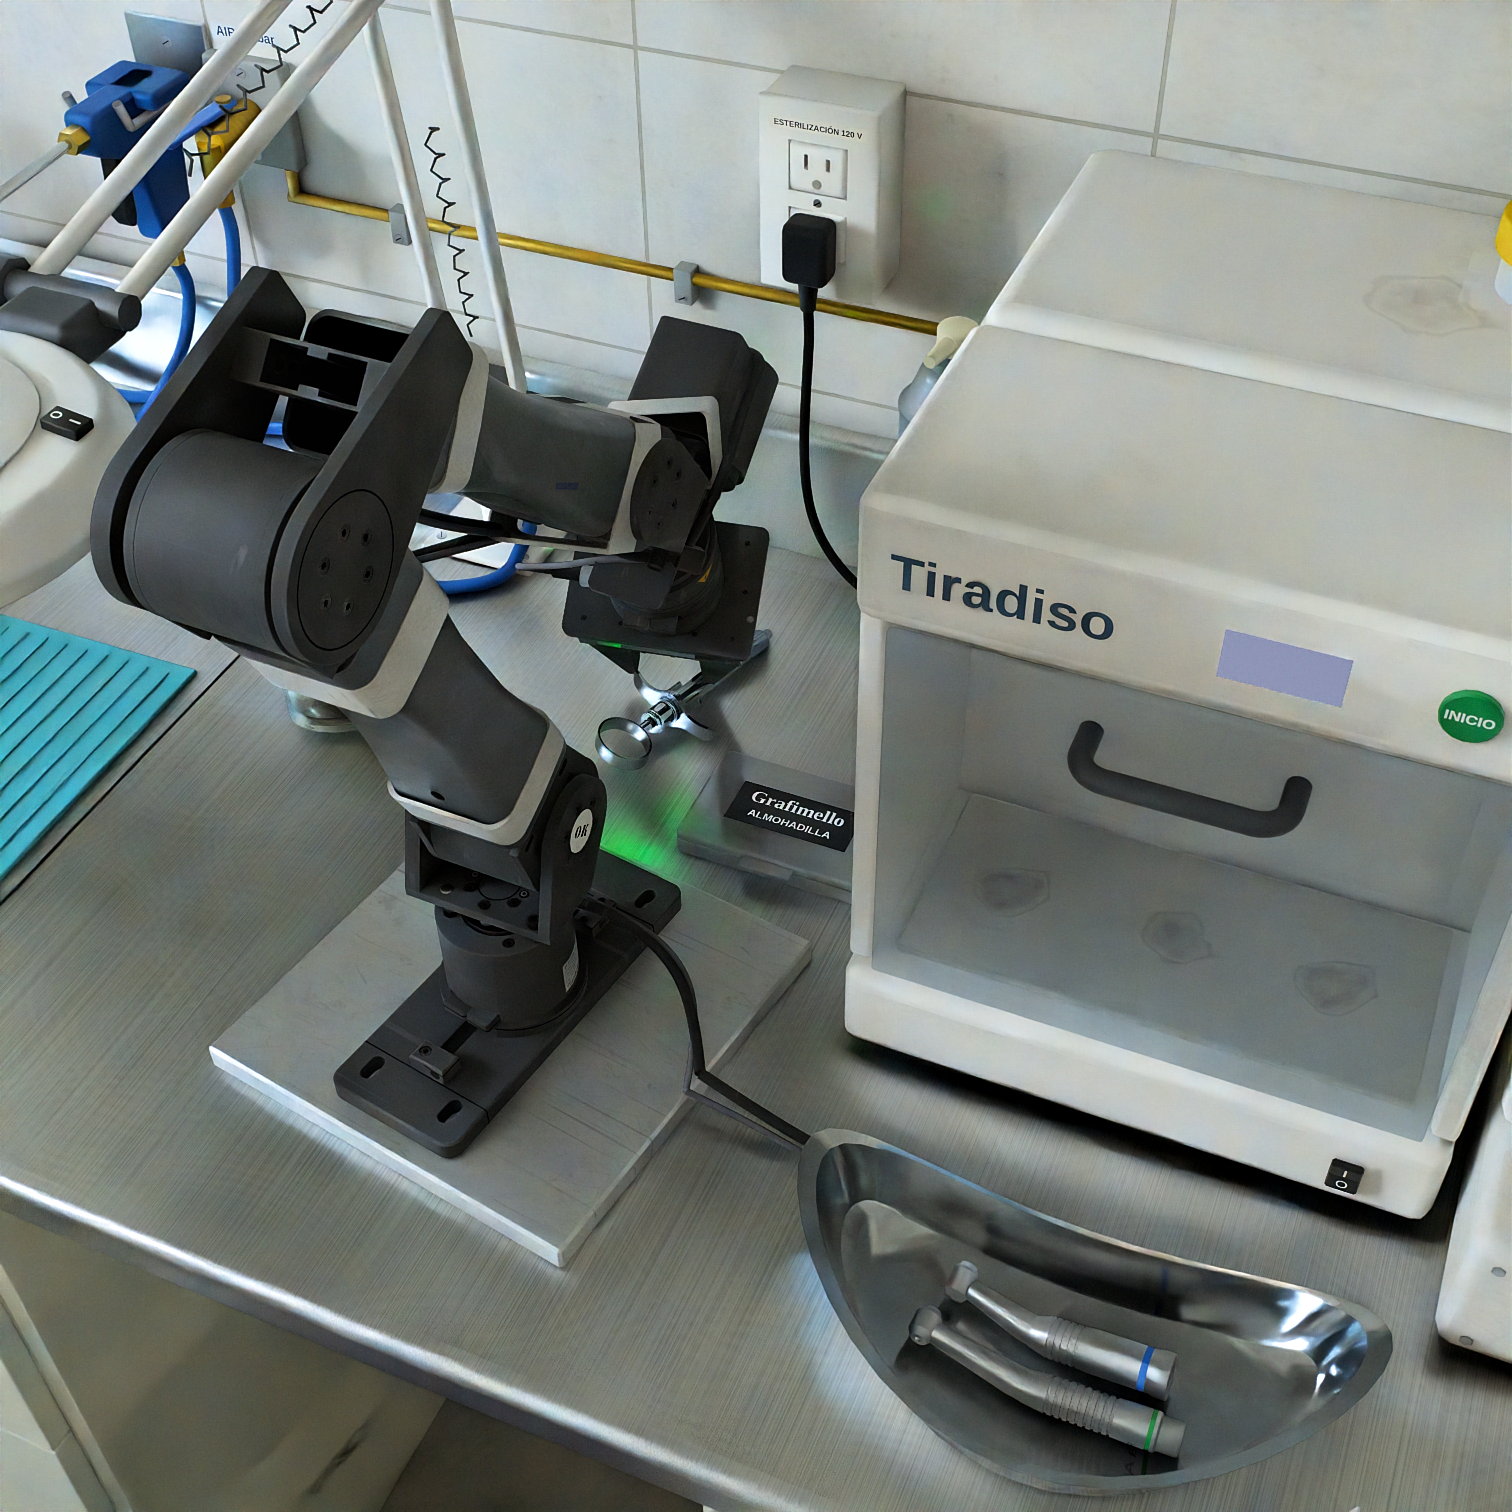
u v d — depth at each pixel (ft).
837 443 3.774
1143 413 2.420
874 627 2.469
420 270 3.619
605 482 2.606
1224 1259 2.752
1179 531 2.237
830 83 3.335
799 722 3.607
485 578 3.896
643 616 3.163
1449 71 2.954
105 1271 3.816
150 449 2.019
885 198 3.391
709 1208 2.826
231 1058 2.981
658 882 3.199
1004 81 3.260
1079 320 2.589
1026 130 3.302
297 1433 4.857
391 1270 2.756
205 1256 2.777
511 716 2.529
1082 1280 2.699
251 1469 4.665
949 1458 2.537
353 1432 5.188
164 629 3.835
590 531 2.632
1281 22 3.009
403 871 3.270
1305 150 3.126
